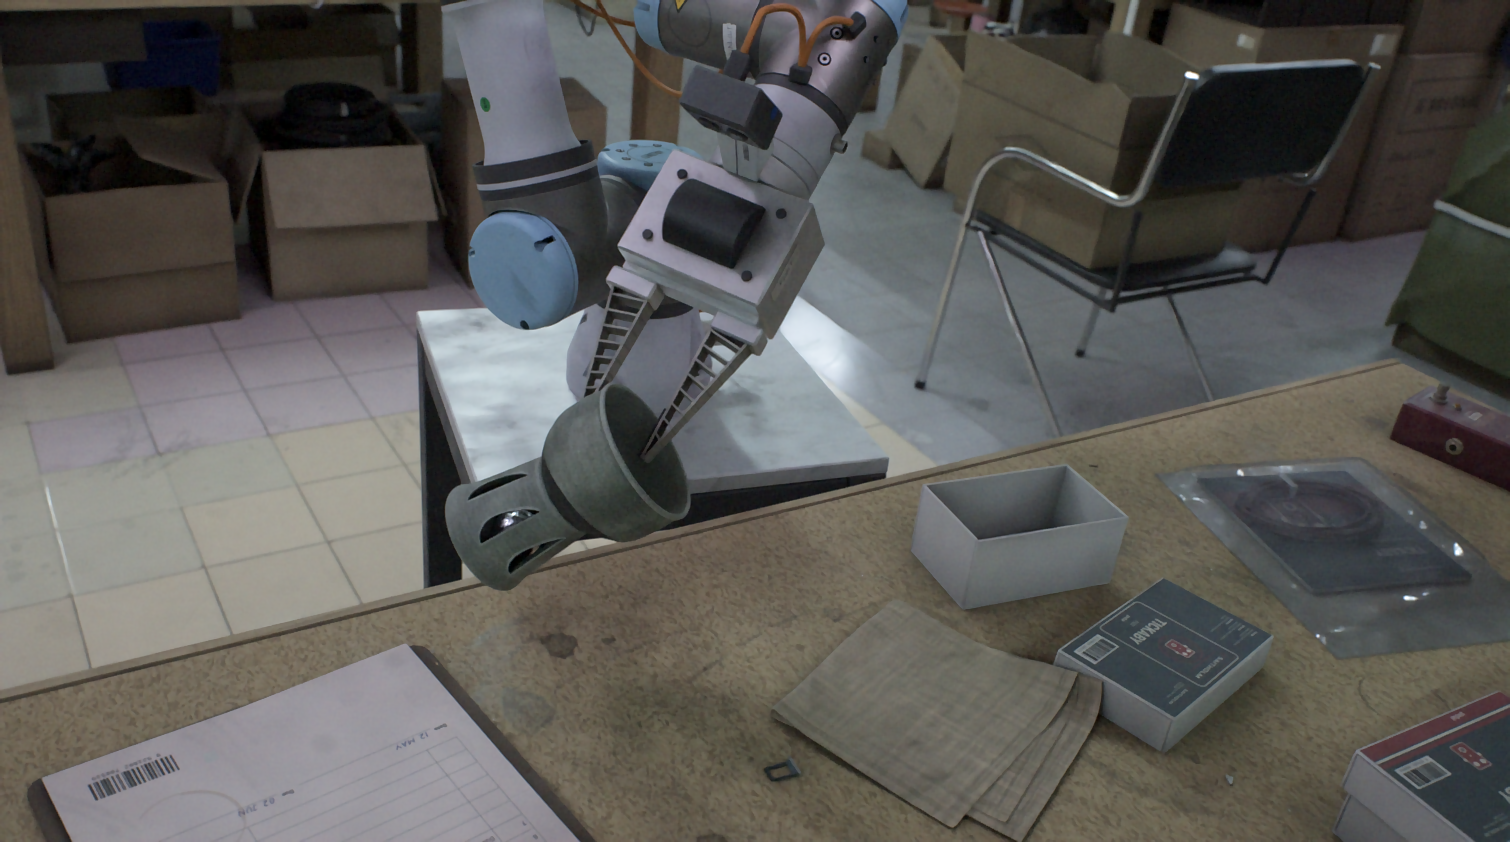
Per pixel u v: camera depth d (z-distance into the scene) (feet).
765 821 2.407
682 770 2.499
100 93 11.120
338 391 9.033
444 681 2.636
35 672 6.332
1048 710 2.727
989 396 9.988
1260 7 12.763
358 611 2.814
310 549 7.421
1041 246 8.787
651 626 2.870
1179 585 3.224
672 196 2.446
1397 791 2.369
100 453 8.061
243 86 10.516
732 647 2.835
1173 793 2.582
